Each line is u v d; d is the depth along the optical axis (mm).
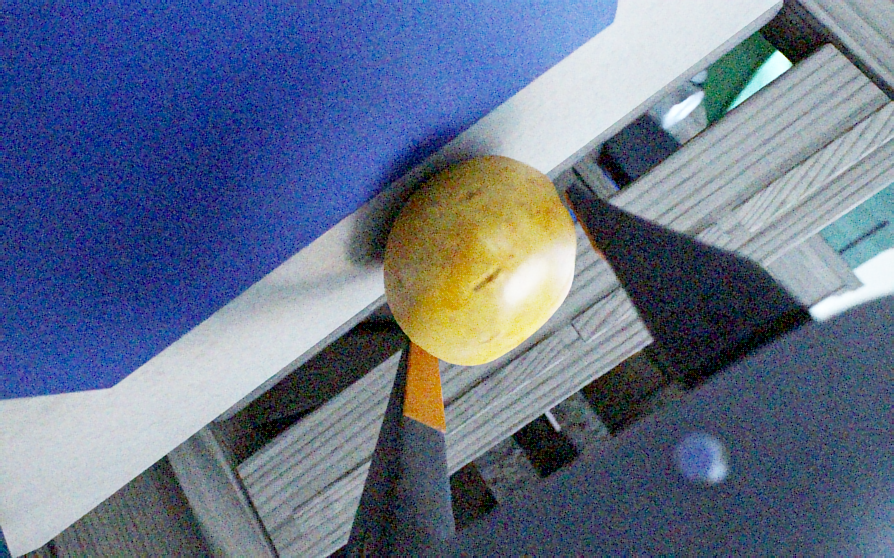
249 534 309
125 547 301
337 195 110
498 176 111
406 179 131
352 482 297
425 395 147
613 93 168
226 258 105
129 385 140
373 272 181
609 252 99
